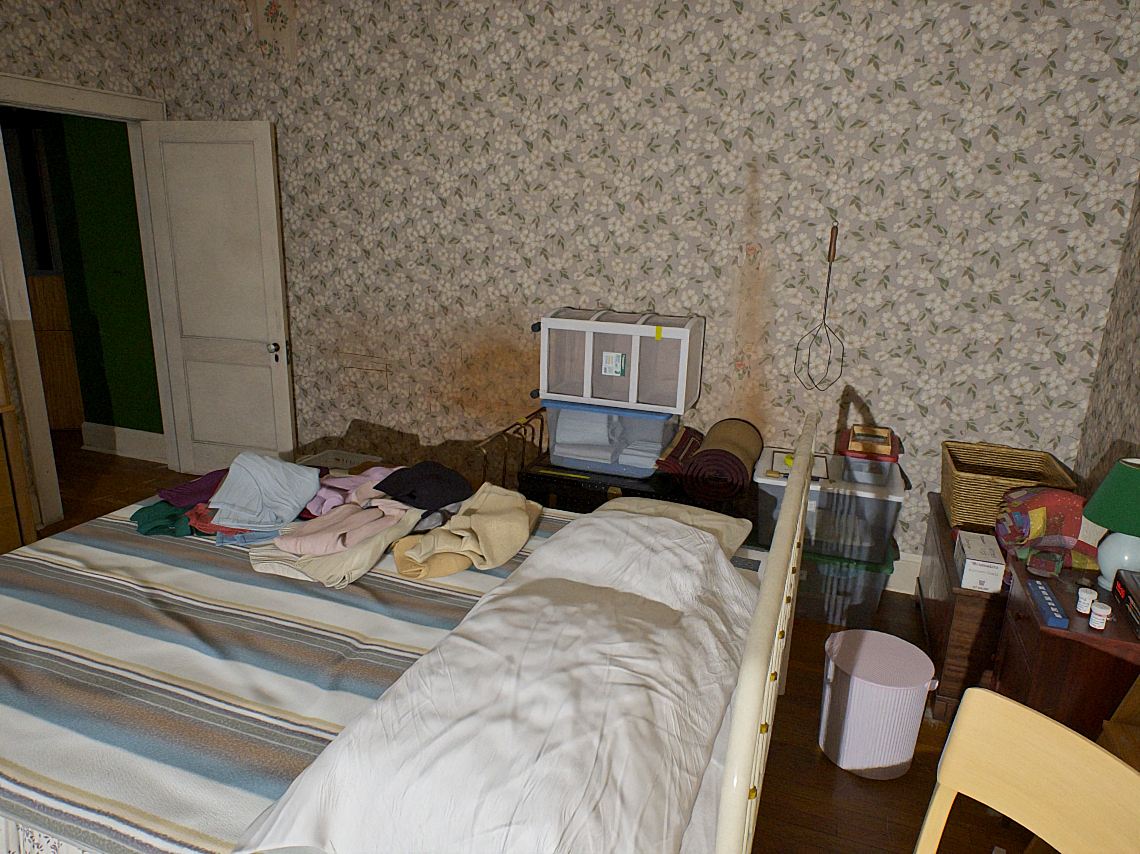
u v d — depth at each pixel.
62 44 3.695
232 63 4.050
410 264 3.972
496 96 3.592
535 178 3.623
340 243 4.089
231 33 4.008
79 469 4.722
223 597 1.940
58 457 4.929
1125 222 2.864
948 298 3.134
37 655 1.671
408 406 4.193
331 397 4.362
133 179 4.440
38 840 1.319
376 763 1.189
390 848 1.151
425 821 1.140
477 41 3.559
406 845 1.145
